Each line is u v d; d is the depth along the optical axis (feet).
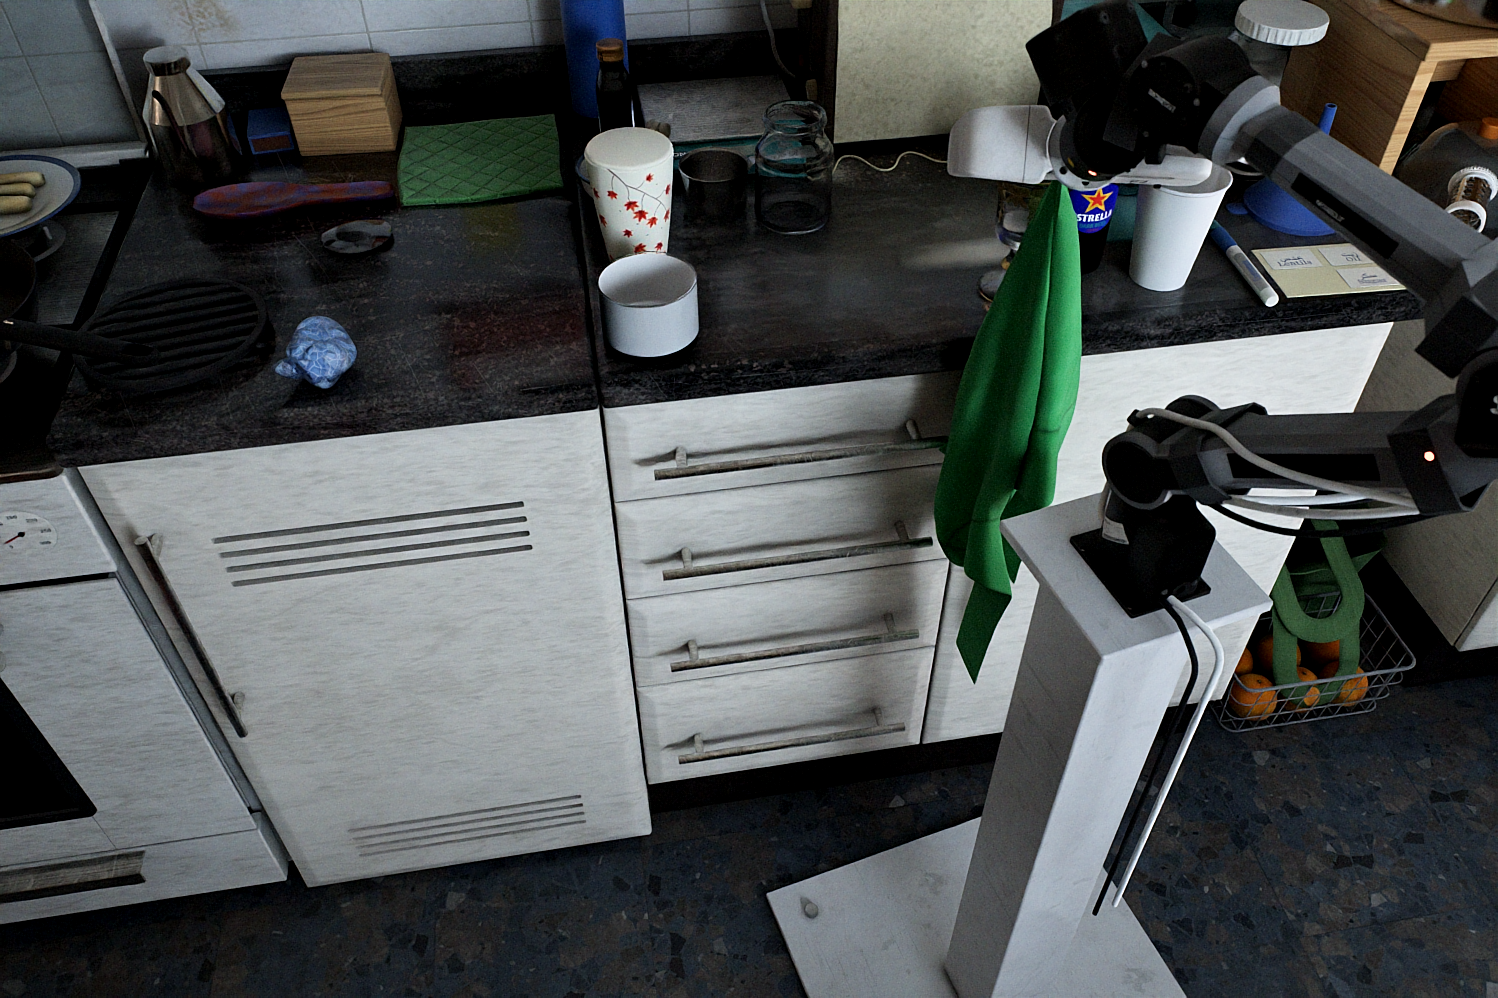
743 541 4.376
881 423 4.085
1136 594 3.133
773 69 5.116
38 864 4.989
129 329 3.770
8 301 3.975
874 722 5.353
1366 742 6.184
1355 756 6.121
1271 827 5.824
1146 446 2.852
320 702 4.591
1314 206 2.298
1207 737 6.207
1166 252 3.883
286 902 5.543
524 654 4.604
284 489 3.830
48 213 4.304
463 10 4.793
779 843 5.763
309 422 3.583
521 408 3.686
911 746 5.849
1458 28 3.986
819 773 5.874
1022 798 3.978
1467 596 5.865
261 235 4.270
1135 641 3.052
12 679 4.195
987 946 4.664
